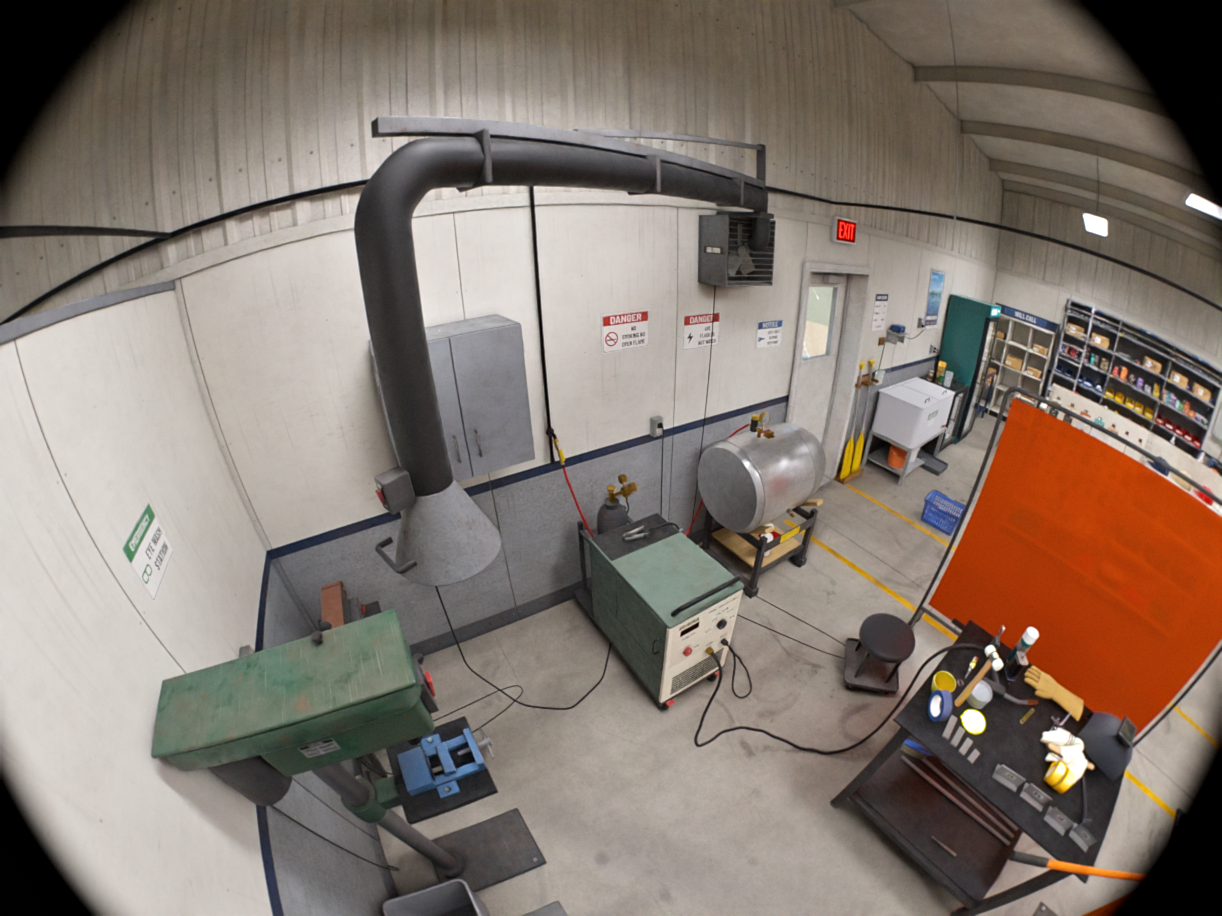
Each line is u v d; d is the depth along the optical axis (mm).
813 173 2497
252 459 1619
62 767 238
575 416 2427
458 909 1300
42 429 415
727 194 1670
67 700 325
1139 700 970
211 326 1303
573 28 1422
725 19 1671
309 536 1911
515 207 1763
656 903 1357
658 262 2252
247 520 1659
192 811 529
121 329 762
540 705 2323
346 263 1515
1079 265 3781
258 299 1376
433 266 1712
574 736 2150
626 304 2275
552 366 2225
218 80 828
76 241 762
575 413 2418
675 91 1789
